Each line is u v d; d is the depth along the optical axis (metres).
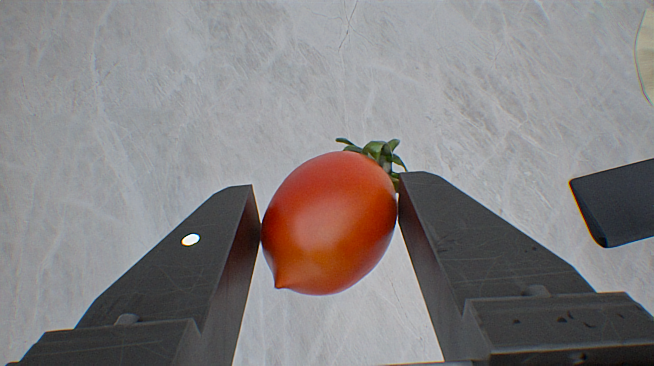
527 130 0.464
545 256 0.092
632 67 0.498
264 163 0.436
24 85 0.450
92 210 0.412
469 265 0.091
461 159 0.449
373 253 0.131
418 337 0.390
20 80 0.452
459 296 0.083
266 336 0.383
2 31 0.470
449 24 0.504
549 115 0.472
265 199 0.424
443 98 0.472
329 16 0.499
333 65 0.478
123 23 0.481
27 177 0.419
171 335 0.072
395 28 0.498
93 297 0.386
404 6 0.509
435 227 0.106
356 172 0.133
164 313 0.086
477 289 0.084
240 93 0.460
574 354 0.064
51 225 0.405
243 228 0.122
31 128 0.435
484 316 0.070
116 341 0.072
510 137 0.460
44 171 0.422
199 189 0.424
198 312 0.085
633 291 0.414
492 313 0.070
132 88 0.456
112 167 0.427
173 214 0.415
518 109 0.472
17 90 0.448
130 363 0.067
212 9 0.493
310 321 0.390
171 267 0.100
